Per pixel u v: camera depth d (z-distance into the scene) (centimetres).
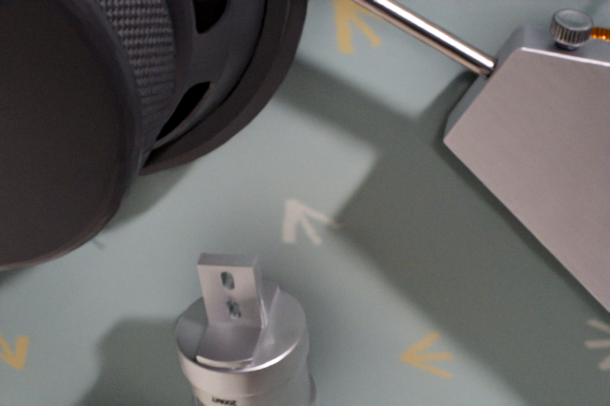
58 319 34.9
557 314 31.2
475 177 29.3
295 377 31.6
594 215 27.6
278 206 31.0
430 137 28.9
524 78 25.9
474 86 26.9
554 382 32.6
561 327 31.4
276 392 31.3
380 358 33.3
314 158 29.9
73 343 35.3
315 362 33.9
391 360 33.3
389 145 29.3
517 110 26.4
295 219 31.1
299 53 28.3
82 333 35.0
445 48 26.1
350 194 30.3
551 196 27.5
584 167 26.9
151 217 32.0
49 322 35.0
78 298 34.3
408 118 28.7
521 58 25.7
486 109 26.5
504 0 26.5
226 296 30.8
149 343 34.7
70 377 36.2
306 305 32.7
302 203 30.8
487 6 26.7
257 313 30.9
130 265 33.1
